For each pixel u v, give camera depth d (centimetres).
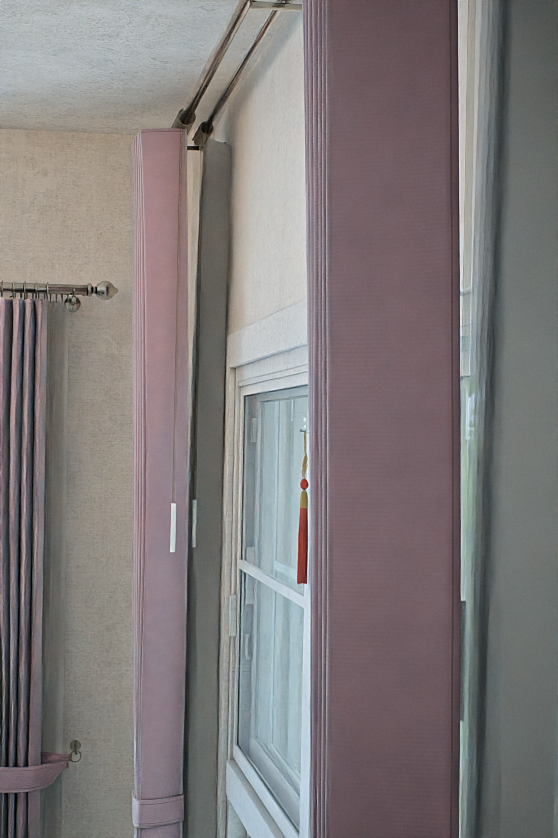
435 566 148.6
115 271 466.4
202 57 370.3
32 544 449.8
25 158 462.5
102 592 465.0
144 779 403.7
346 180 149.2
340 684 148.8
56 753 452.6
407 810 148.5
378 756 148.6
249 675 396.8
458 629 148.5
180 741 406.9
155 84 399.7
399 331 149.0
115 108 429.9
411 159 149.1
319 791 153.4
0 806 439.8
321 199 154.1
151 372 395.7
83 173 465.1
